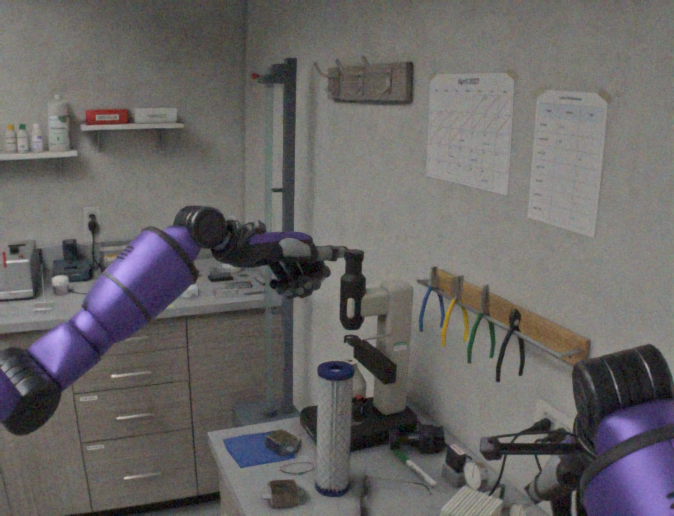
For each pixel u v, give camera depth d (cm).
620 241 85.2
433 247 133.2
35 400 91.2
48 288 220.2
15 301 204.0
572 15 89.4
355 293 120.8
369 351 128.9
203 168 263.5
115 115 230.3
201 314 212.7
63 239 240.5
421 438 120.6
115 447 209.9
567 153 93.8
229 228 126.8
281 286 133.3
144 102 247.0
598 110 86.8
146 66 243.9
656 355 52.9
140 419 211.6
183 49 248.4
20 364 93.1
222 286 230.6
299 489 109.6
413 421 128.9
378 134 152.9
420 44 131.4
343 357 183.1
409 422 128.4
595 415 52.1
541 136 99.1
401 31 138.3
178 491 223.9
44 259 241.9
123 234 255.6
